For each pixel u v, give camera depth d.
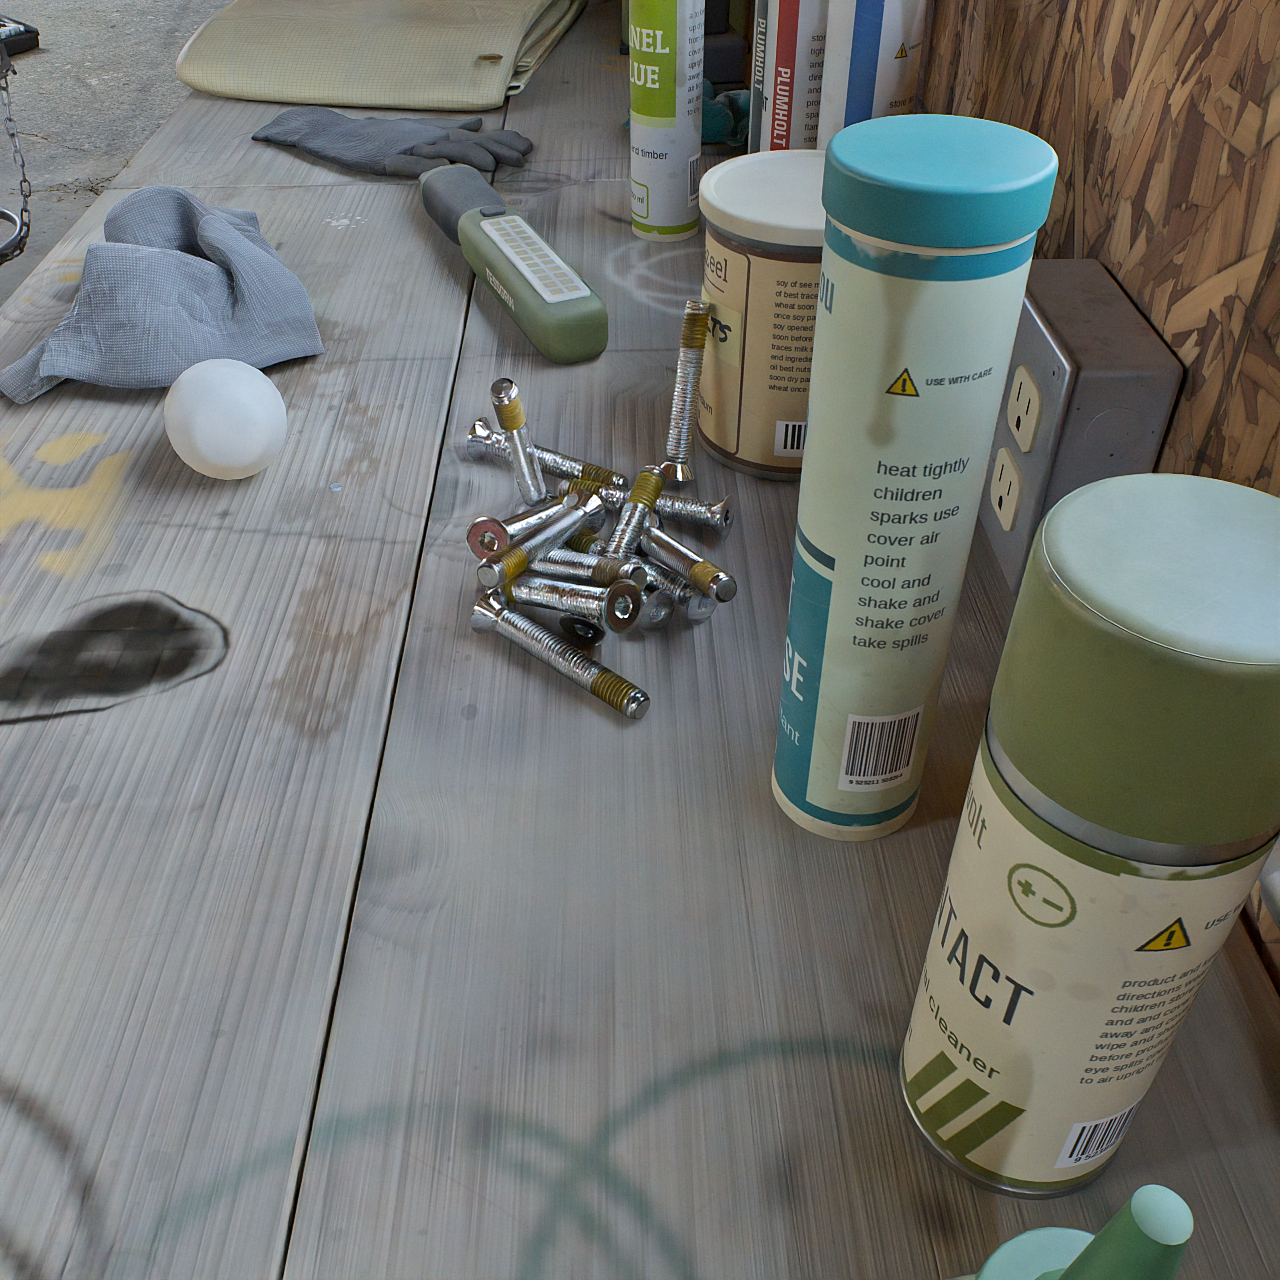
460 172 0.865
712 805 0.448
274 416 0.597
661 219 0.849
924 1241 0.326
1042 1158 0.320
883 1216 0.331
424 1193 0.337
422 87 1.077
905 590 0.360
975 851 0.279
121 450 0.646
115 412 0.678
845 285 0.311
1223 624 0.214
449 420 0.668
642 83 0.796
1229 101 0.412
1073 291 0.494
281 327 0.712
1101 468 0.470
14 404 0.686
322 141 0.988
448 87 1.074
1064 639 0.227
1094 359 0.448
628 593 0.482
